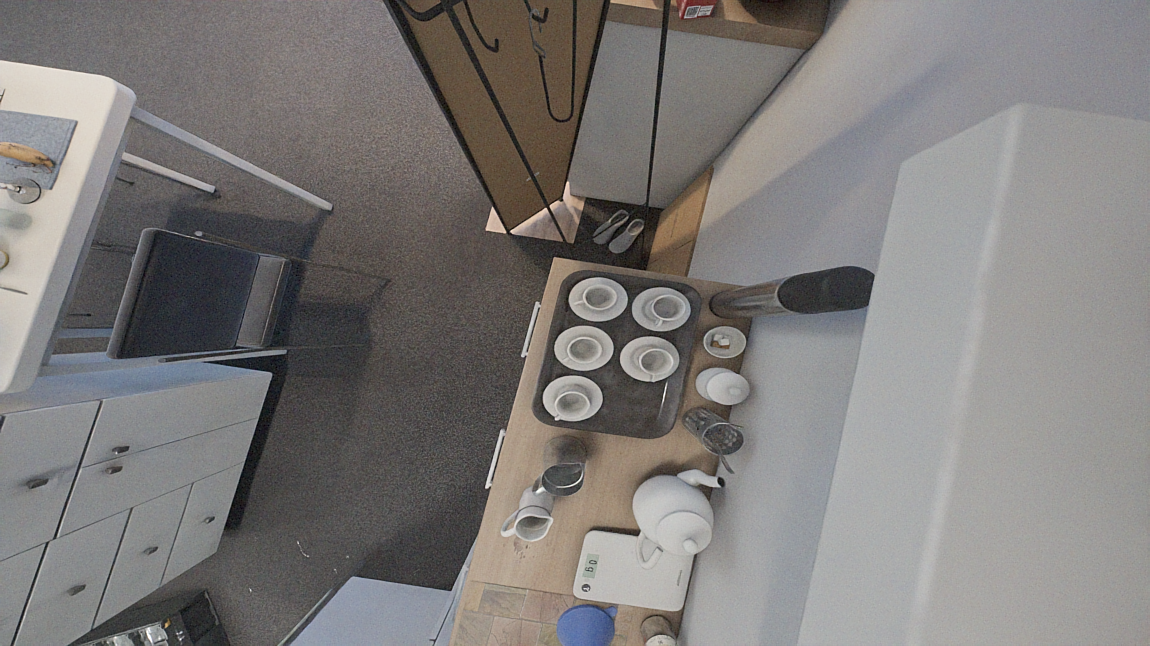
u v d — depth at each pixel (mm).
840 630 113
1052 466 96
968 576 94
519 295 1472
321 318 1461
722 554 484
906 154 352
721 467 547
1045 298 98
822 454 357
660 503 458
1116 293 99
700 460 555
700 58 682
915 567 97
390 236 1483
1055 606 93
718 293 559
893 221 135
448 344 1458
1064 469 96
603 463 554
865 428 124
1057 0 254
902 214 132
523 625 537
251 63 1525
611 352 544
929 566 95
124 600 1048
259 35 1533
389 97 1520
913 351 114
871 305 135
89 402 852
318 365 1449
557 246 1486
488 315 1466
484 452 1433
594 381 558
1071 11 243
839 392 356
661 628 516
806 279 336
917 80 363
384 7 1544
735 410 551
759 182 690
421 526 1414
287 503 1415
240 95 1516
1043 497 95
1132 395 97
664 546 434
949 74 327
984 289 99
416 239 1483
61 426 813
